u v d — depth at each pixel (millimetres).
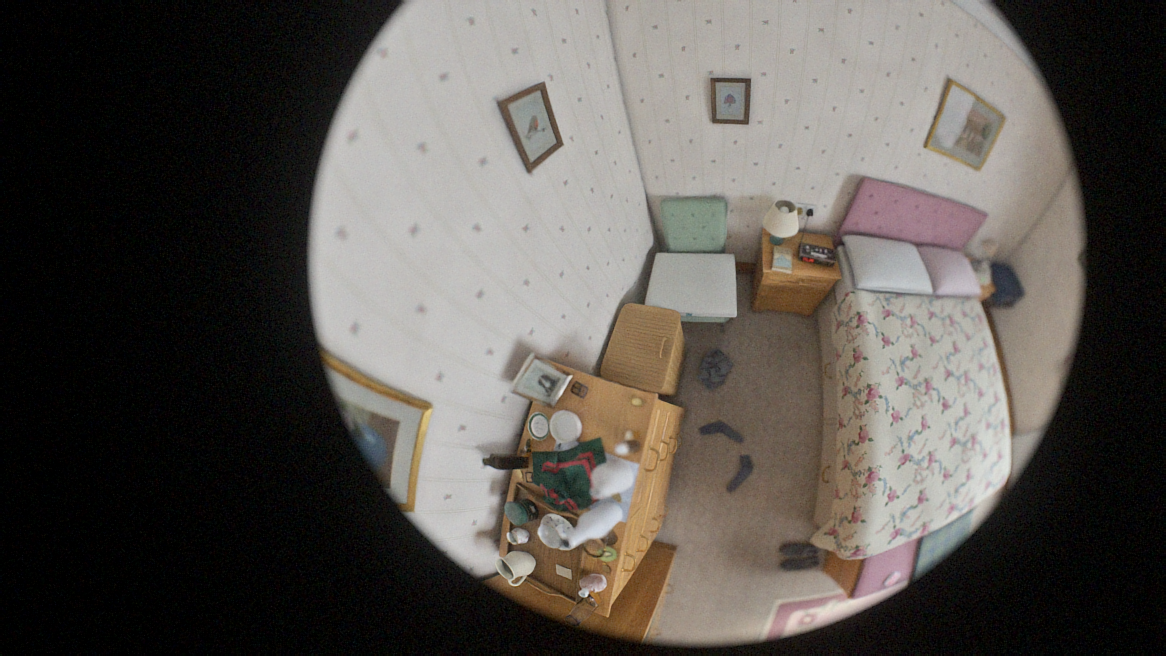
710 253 1732
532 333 668
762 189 1406
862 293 1167
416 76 153
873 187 1111
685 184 1484
